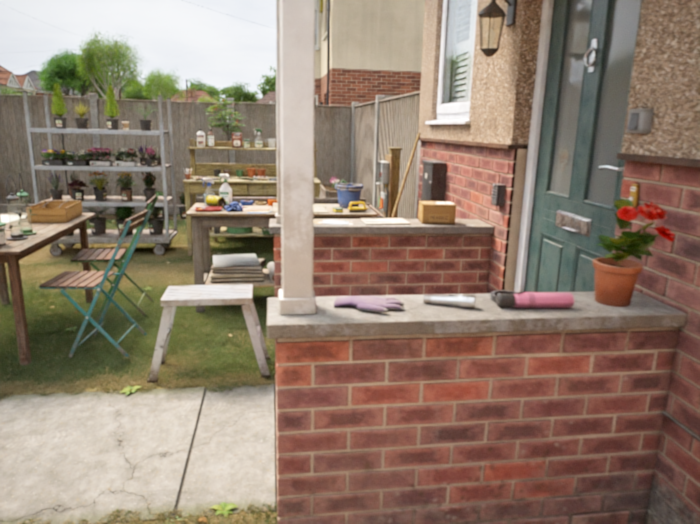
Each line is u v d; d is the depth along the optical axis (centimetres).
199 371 329.5
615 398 181.2
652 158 185.2
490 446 178.6
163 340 309.6
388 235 321.5
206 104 866.9
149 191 603.6
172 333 387.0
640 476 190.6
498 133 314.9
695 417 172.0
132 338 376.9
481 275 335.7
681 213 177.2
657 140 185.0
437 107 441.0
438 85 442.8
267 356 349.2
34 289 479.2
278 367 161.3
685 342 176.1
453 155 399.7
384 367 166.3
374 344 163.9
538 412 178.2
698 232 170.2
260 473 235.7
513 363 172.2
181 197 856.3
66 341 368.9
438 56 437.3
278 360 160.8
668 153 180.0
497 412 175.8
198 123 871.7
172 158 638.9
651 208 171.6
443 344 167.4
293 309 163.2
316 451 170.3
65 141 850.2
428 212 325.4
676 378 180.1
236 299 310.7
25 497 216.9
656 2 184.9
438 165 414.3
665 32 180.8
